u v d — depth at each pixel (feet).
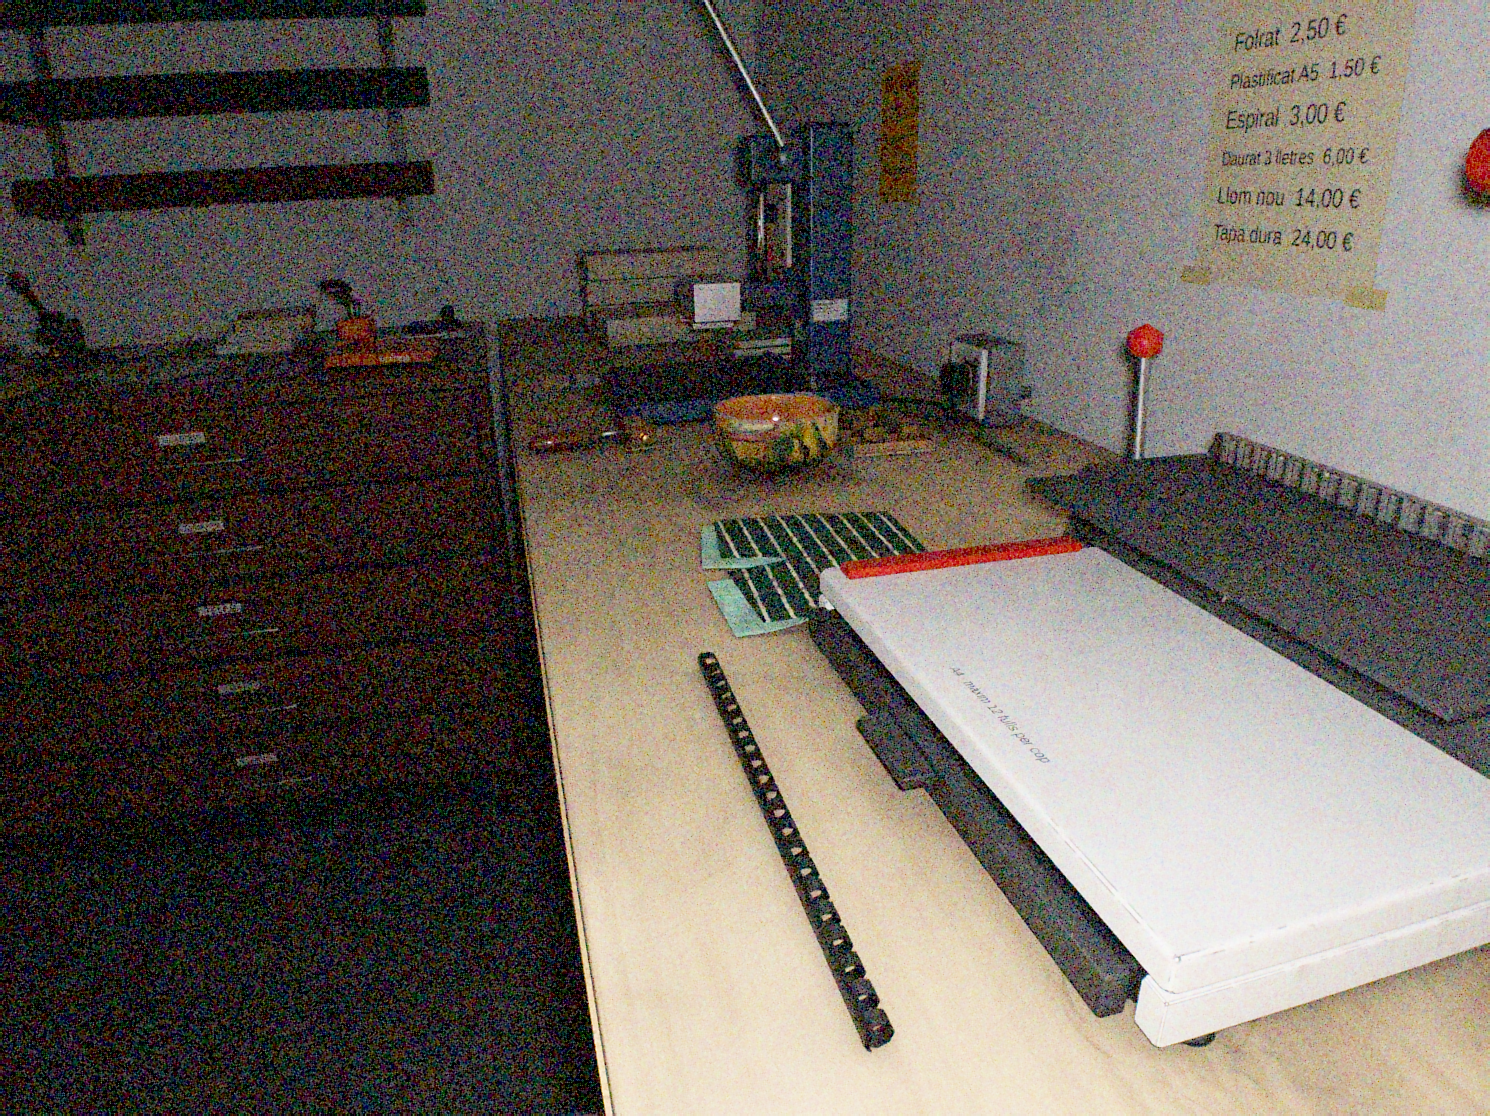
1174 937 1.015
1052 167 3.681
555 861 5.795
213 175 6.327
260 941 5.156
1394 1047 1.032
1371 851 1.132
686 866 1.372
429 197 7.068
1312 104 2.458
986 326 4.339
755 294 4.224
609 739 1.697
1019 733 1.411
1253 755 1.338
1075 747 1.373
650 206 7.502
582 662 1.977
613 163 7.322
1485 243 2.055
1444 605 1.368
